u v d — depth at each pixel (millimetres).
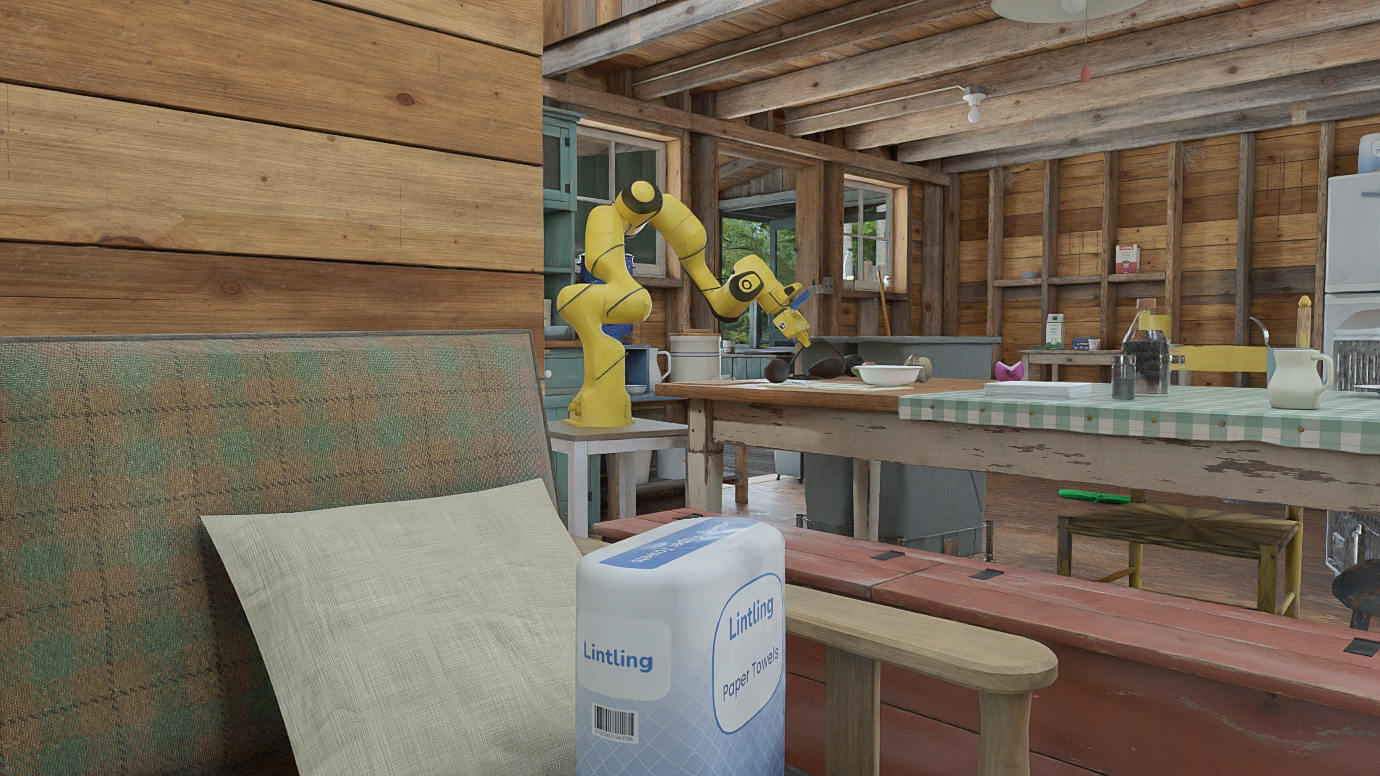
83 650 834
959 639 863
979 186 7040
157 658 871
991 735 828
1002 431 1821
